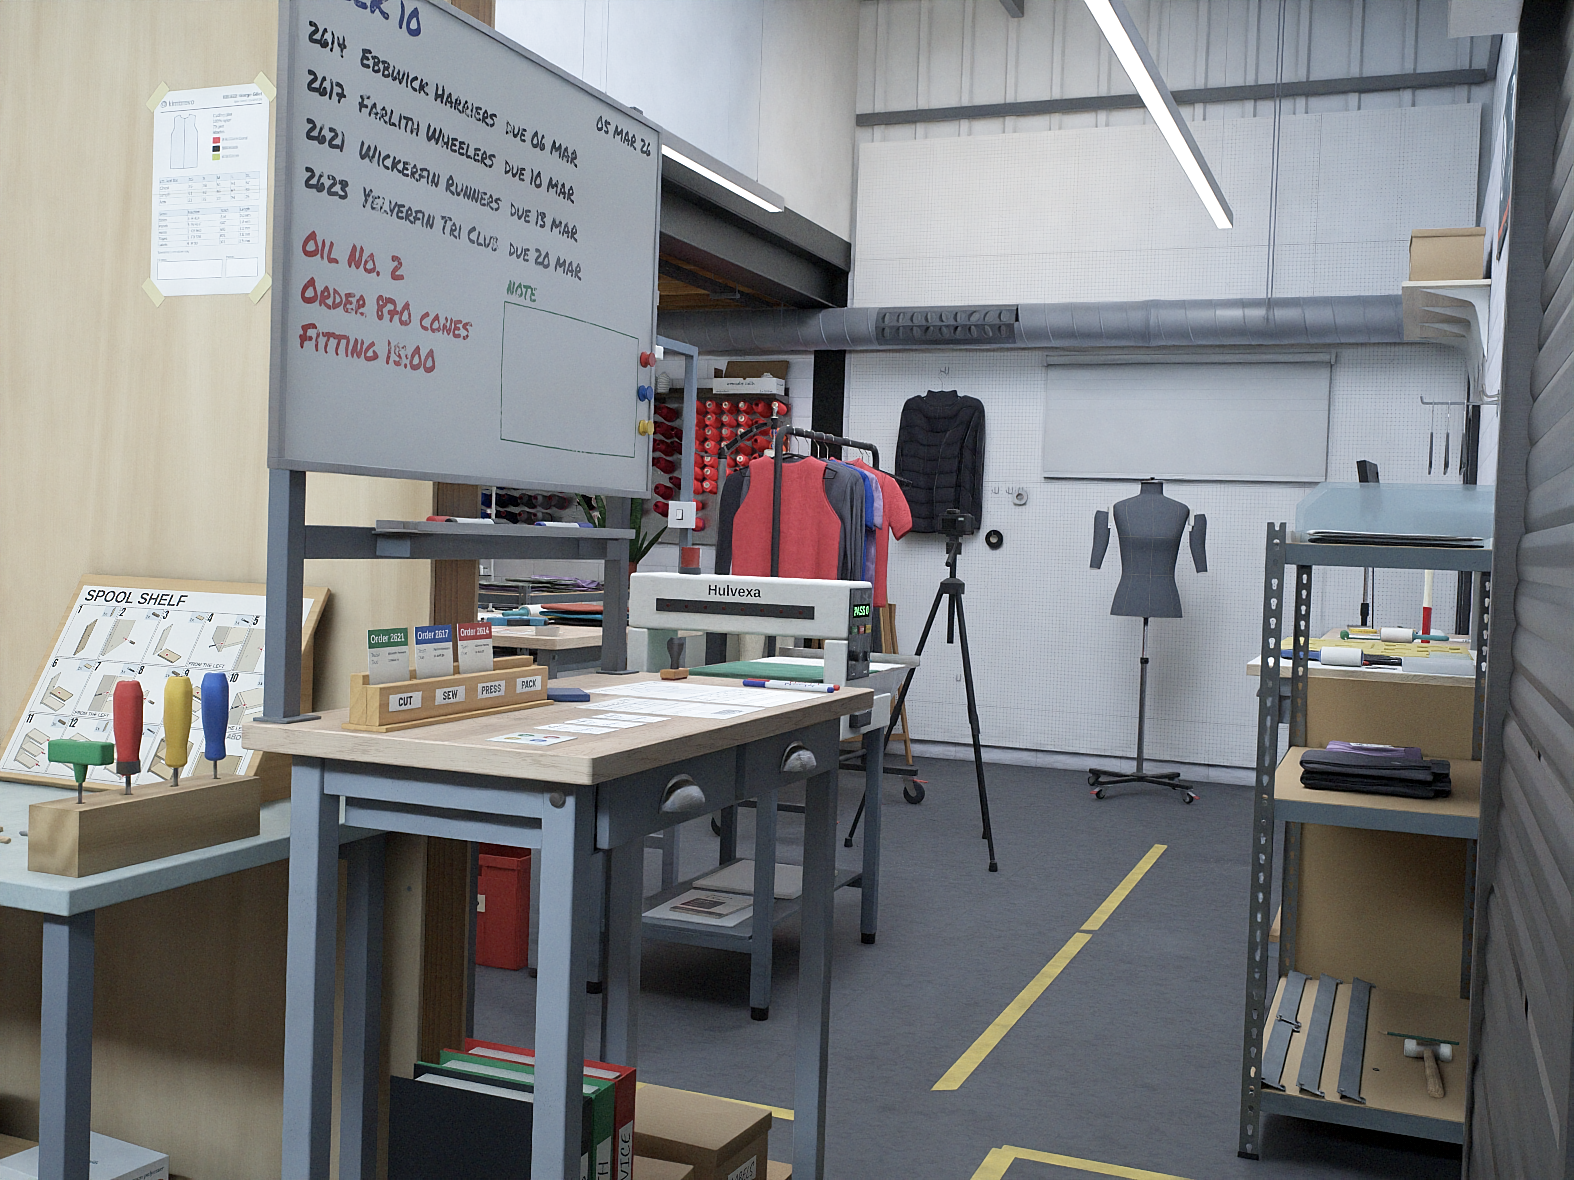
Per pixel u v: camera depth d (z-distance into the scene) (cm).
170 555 228.5
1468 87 755.5
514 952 414.9
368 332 186.2
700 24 680.8
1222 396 792.2
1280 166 781.8
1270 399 783.5
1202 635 802.5
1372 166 765.7
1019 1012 393.7
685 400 480.2
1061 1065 354.9
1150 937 475.4
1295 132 778.9
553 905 164.8
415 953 213.4
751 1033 369.9
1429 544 293.2
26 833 181.2
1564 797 266.0
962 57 850.0
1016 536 835.4
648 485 255.2
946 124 855.1
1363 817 295.3
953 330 812.0
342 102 179.9
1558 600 191.0
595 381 237.9
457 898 220.9
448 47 198.7
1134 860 592.7
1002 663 839.4
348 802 180.3
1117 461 812.4
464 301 204.5
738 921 393.7
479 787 169.0
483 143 207.0
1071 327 789.3
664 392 897.0
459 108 201.5
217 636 217.3
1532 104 270.1
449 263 201.0
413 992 213.7
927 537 854.1
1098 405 815.8
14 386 239.5
